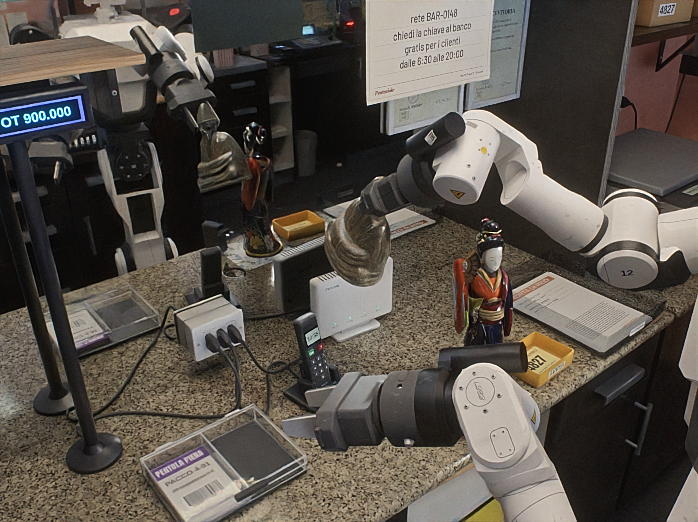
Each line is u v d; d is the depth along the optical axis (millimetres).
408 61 1079
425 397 725
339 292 1465
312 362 1296
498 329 1244
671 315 1591
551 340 1448
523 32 1653
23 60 954
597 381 1501
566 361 1402
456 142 891
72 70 922
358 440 770
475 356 746
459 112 1611
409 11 1042
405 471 1161
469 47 1156
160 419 1286
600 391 1501
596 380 1495
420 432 729
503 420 661
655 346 1654
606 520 1924
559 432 1471
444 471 1163
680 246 880
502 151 935
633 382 1553
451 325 1563
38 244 990
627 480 1910
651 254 879
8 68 907
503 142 917
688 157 1782
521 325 1559
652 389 1757
